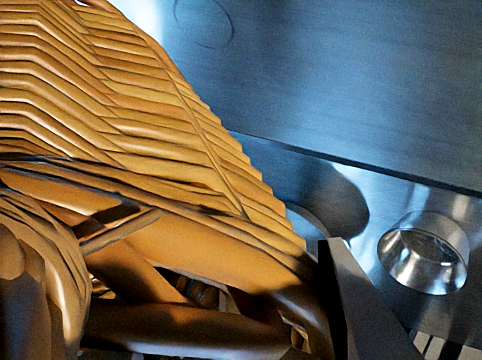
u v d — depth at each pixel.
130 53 0.242
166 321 0.125
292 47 0.682
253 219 0.212
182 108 0.214
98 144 0.179
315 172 1.758
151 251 0.128
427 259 1.757
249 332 0.131
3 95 0.167
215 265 0.133
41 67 0.186
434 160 0.691
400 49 0.625
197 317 0.128
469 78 0.610
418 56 0.621
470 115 0.635
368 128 0.705
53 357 0.077
